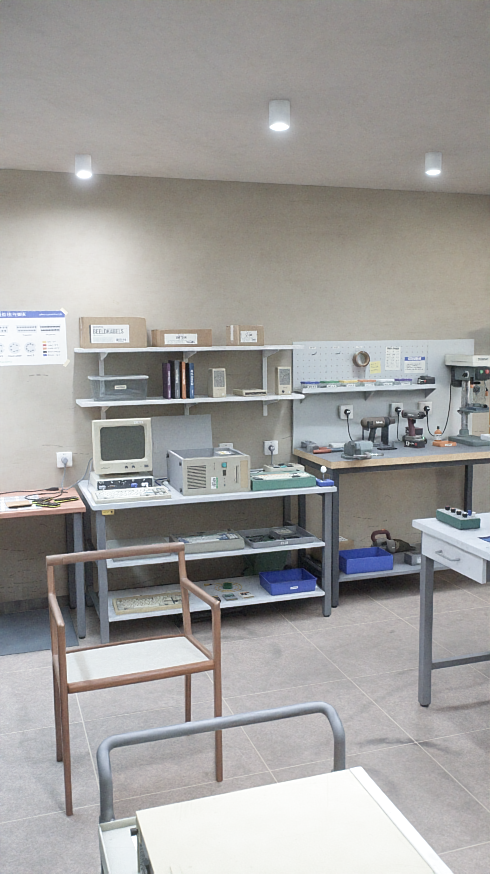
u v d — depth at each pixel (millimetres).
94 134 3502
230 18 2234
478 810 2585
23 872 2308
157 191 4466
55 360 4403
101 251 4410
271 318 4775
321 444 4959
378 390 5039
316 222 4790
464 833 2467
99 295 4436
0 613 4472
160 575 4755
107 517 4608
